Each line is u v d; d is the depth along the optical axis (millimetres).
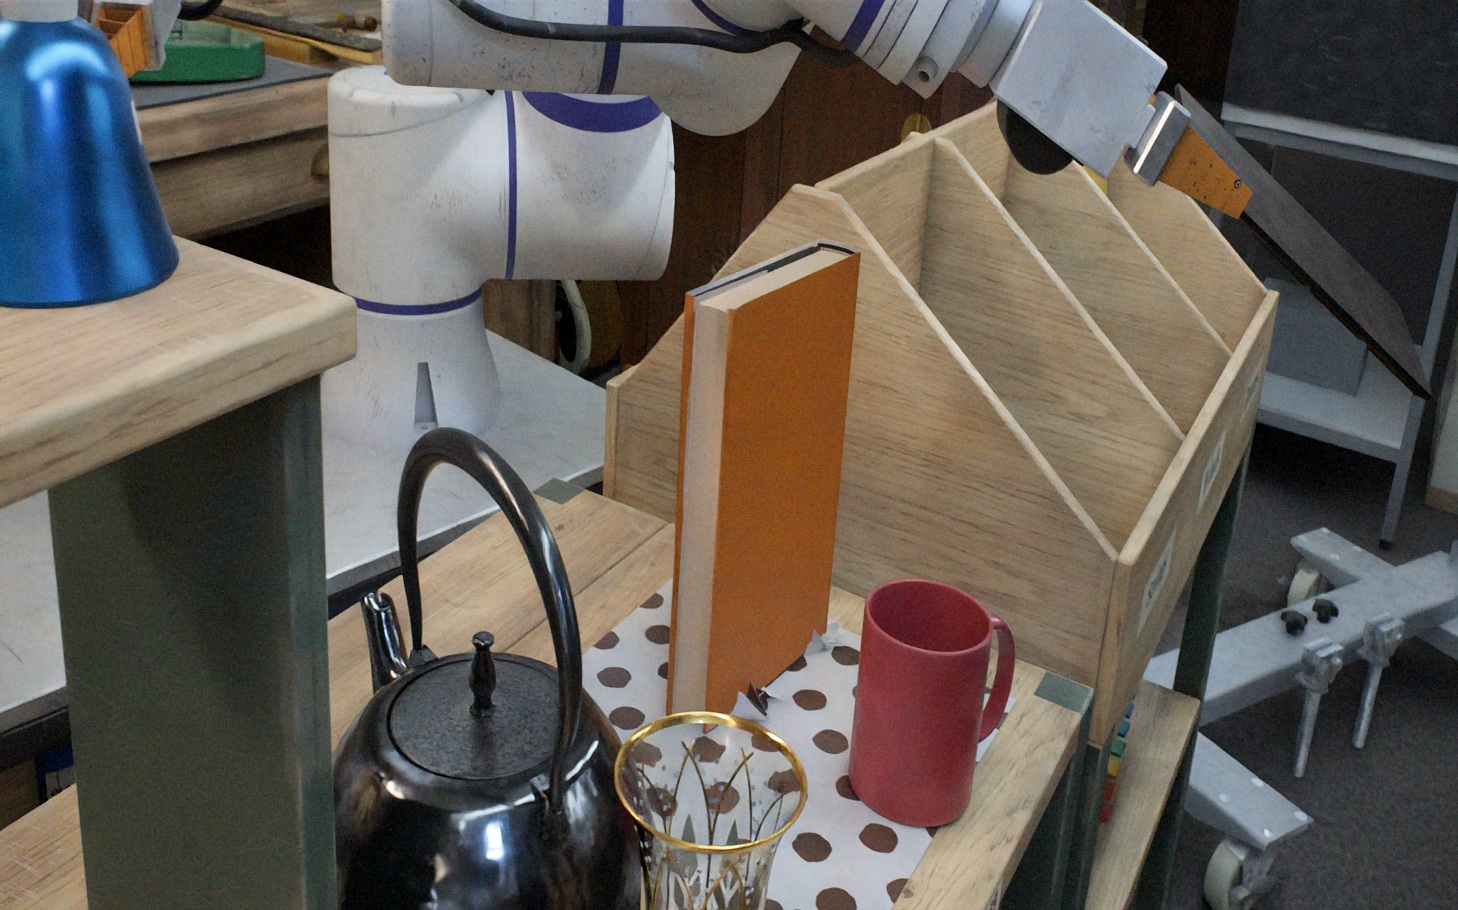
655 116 1352
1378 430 3392
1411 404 3297
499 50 706
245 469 471
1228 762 2267
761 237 1127
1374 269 5686
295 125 2100
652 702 915
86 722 561
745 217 2511
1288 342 3645
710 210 2588
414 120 1300
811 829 818
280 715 493
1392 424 3437
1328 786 2526
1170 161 633
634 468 1252
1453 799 2526
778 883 775
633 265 1415
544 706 675
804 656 980
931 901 775
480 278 1402
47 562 1135
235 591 490
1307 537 3031
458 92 1334
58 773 2022
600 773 654
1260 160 7413
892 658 802
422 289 1352
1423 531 3519
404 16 685
